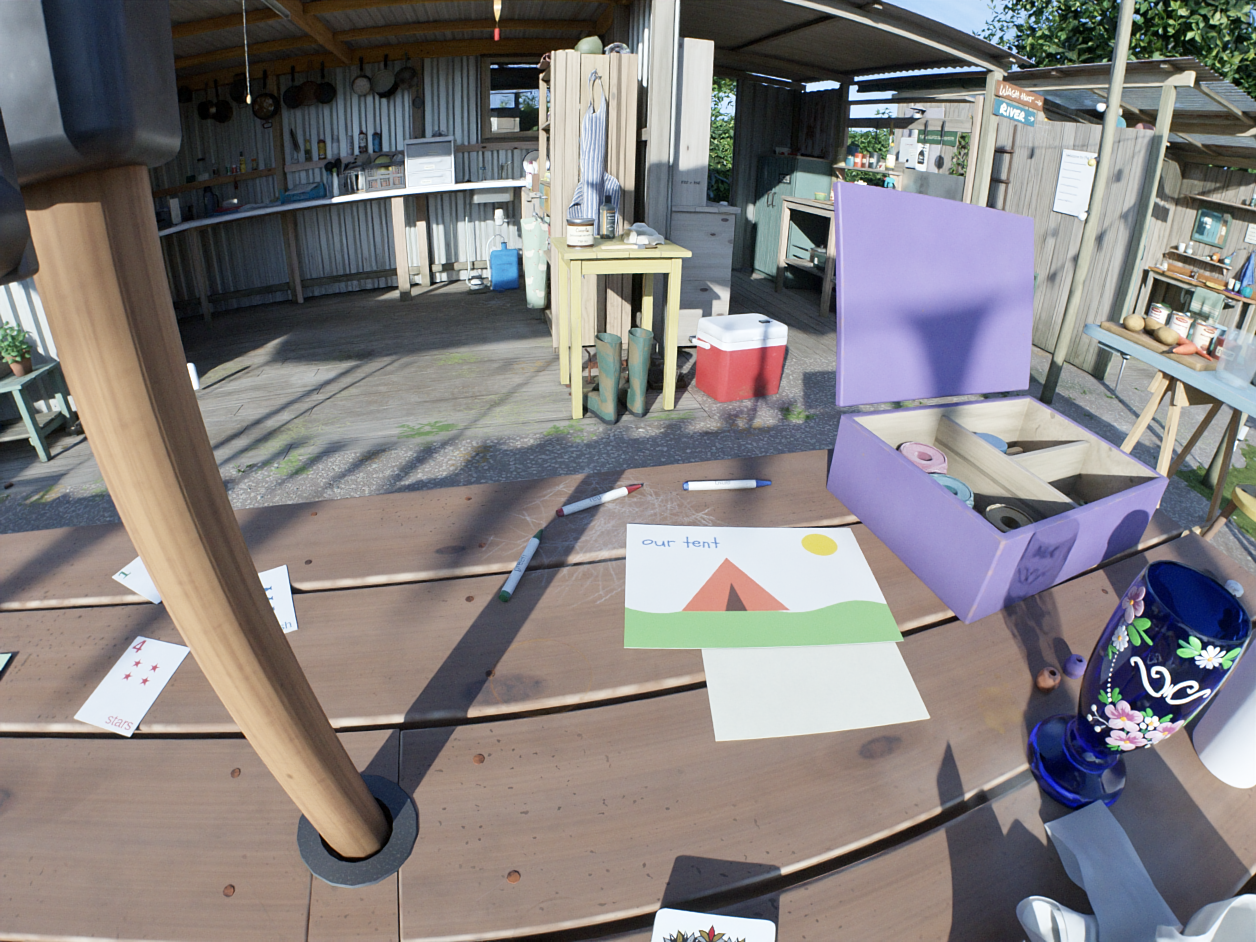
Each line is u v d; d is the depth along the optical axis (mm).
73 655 322
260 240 4176
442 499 550
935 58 2948
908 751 316
